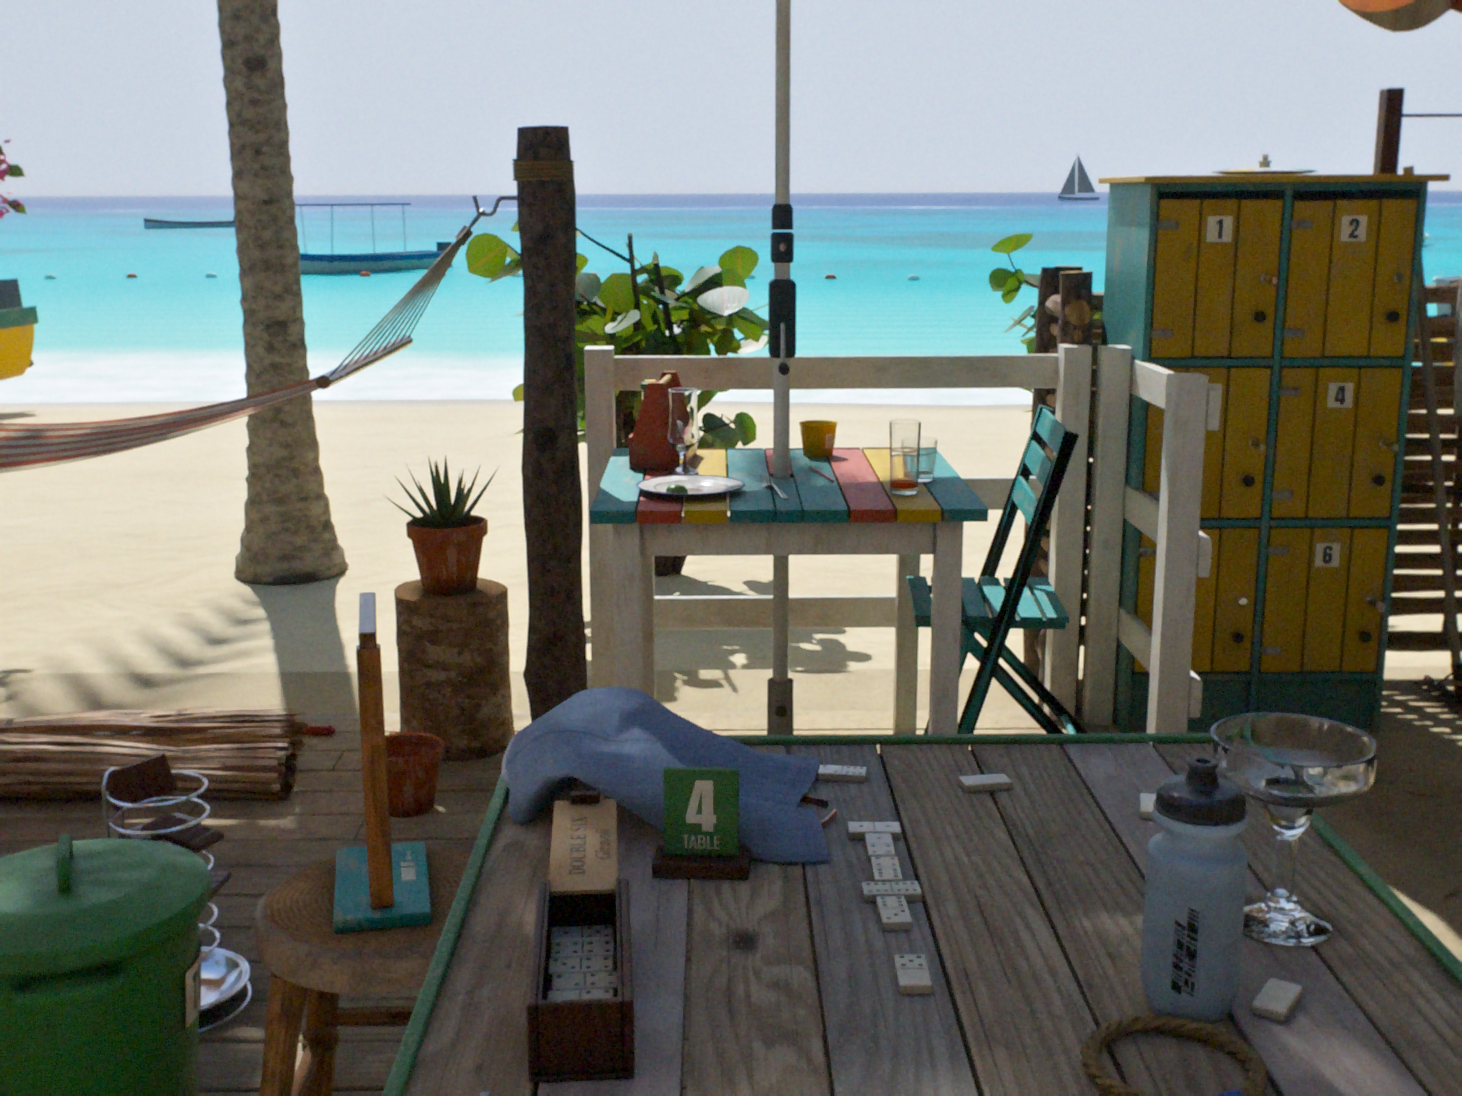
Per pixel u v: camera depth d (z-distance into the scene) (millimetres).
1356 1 3493
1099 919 1393
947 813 1631
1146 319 3860
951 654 3306
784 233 3446
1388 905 1407
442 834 3468
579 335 5241
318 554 5808
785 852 1506
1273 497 3956
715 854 1487
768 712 3693
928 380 4077
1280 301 3852
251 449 5736
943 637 3298
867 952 1333
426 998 1243
